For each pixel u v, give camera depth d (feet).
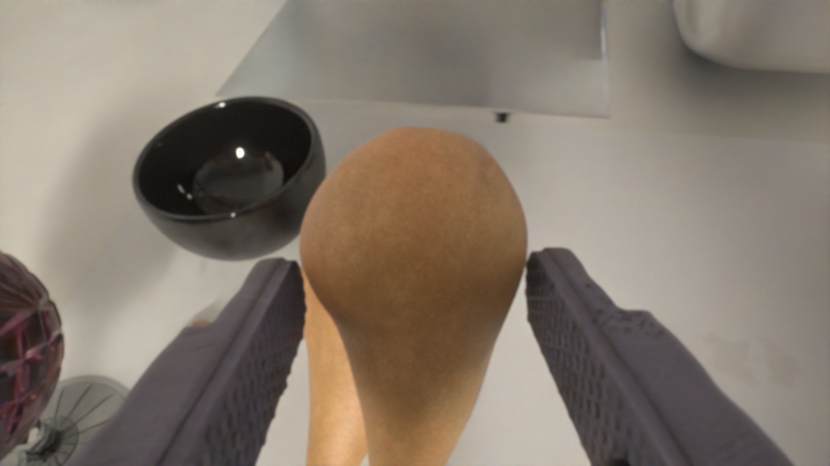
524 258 0.446
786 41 0.982
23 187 1.144
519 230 0.430
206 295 0.900
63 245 1.016
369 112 1.203
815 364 0.725
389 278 0.390
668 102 1.134
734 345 0.755
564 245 0.901
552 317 0.396
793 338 0.753
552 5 1.448
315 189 0.845
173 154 0.933
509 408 0.727
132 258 0.971
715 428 0.235
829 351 0.735
